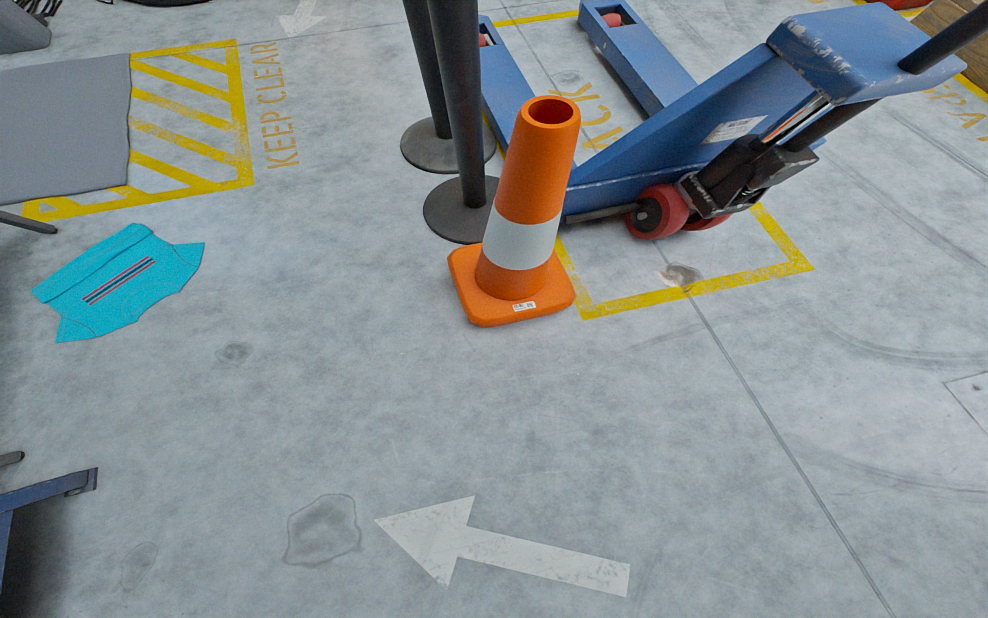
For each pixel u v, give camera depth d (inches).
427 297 27.58
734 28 40.82
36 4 42.92
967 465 22.78
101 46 39.95
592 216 26.78
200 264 28.82
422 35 21.33
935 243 29.34
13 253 29.29
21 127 34.70
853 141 33.85
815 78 13.06
